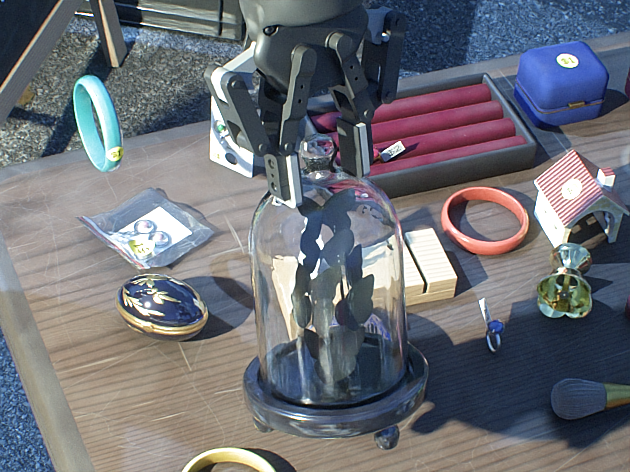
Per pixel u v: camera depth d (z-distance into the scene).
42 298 1.277
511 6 2.877
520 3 2.886
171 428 1.191
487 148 1.411
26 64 2.343
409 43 2.773
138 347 1.247
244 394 1.057
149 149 1.415
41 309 1.268
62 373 1.222
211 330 1.266
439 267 1.300
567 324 1.297
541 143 1.459
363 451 1.189
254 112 0.934
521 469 1.186
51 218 1.343
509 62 1.544
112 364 1.232
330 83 0.964
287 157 0.966
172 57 2.698
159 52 2.706
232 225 1.353
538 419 1.223
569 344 1.282
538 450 1.201
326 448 1.189
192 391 1.219
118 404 1.204
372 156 1.010
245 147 0.951
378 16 0.976
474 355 1.266
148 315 1.223
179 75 2.665
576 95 1.456
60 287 1.287
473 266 1.338
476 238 1.363
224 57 2.708
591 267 1.347
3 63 2.284
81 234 1.332
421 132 1.431
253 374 1.071
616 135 1.476
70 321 1.261
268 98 0.960
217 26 2.732
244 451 1.162
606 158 1.451
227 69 0.924
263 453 1.181
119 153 1.189
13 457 2.070
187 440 1.184
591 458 1.198
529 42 2.802
